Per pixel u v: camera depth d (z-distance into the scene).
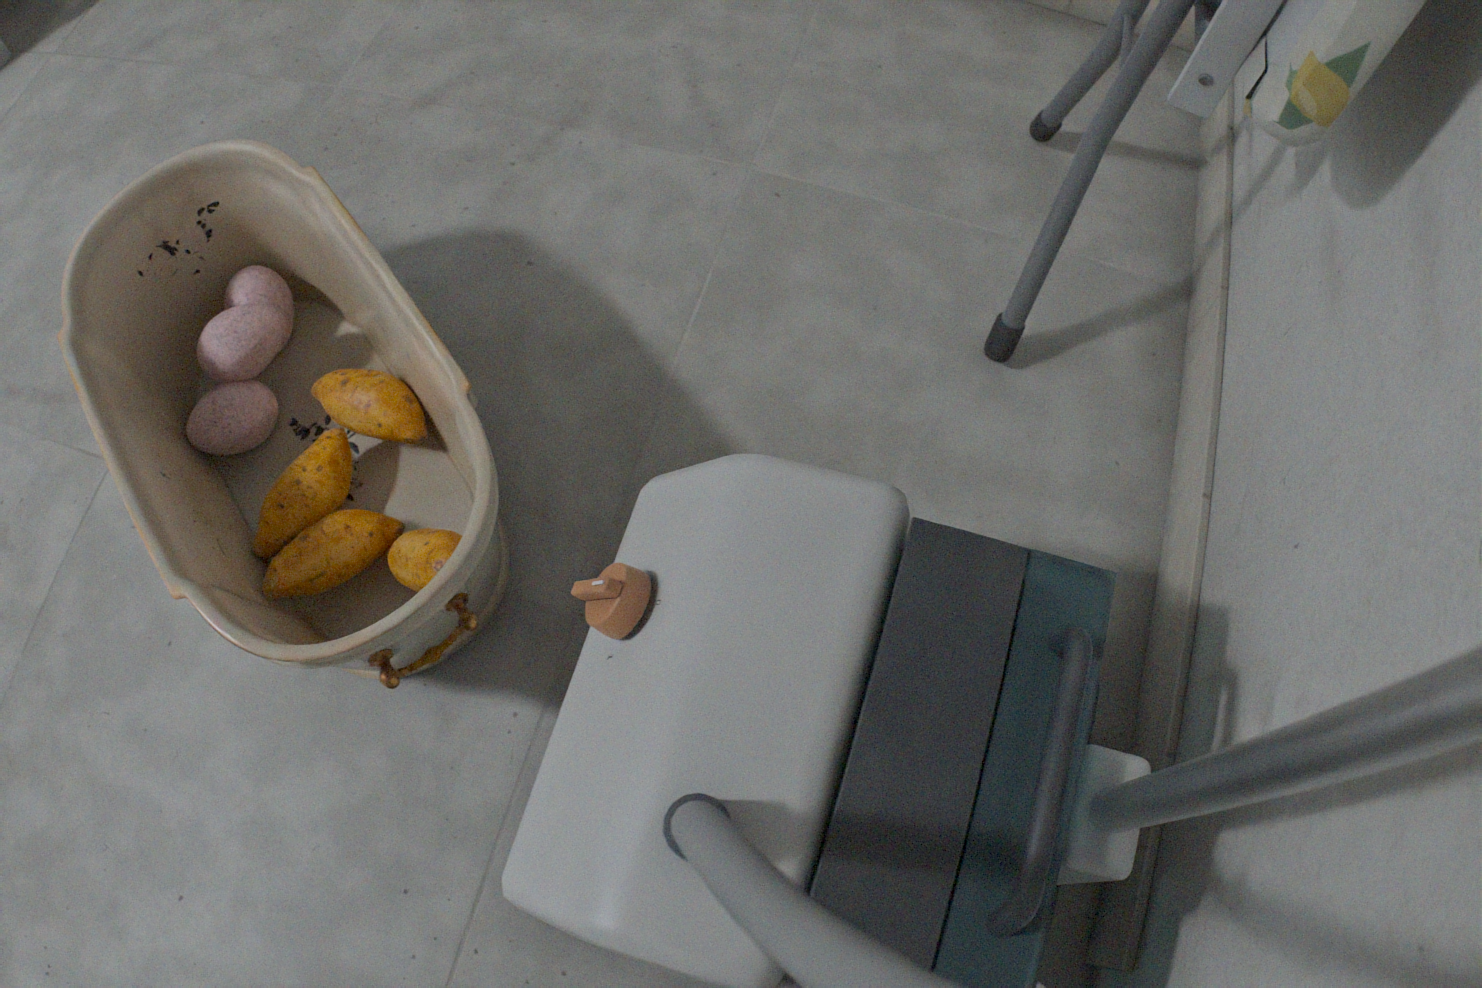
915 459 0.802
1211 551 0.684
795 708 0.493
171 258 0.743
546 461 0.797
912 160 0.924
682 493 0.586
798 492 0.541
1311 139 0.466
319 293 0.826
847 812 0.475
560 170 0.914
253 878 0.666
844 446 0.806
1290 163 0.691
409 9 1.008
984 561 0.526
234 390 0.738
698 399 0.821
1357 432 0.500
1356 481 0.488
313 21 1.005
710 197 0.902
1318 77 0.430
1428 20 0.476
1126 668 0.737
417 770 0.701
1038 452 0.806
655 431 0.809
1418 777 0.357
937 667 0.504
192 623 0.739
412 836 0.682
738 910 0.299
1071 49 0.994
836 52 0.980
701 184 0.908
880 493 0.538
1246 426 0.676
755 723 0.492
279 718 0.713
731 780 0.481
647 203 0.899
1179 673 0.660
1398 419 0.455
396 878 0.670
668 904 0.459
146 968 0.634
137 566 0.757
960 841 0.470
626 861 0.470
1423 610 0.391
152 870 0.663
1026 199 0.909
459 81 0.962
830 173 0.916
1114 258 0.885
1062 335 0.850
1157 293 0.871
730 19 0.998
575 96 0.952
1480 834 0.303
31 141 0.948
